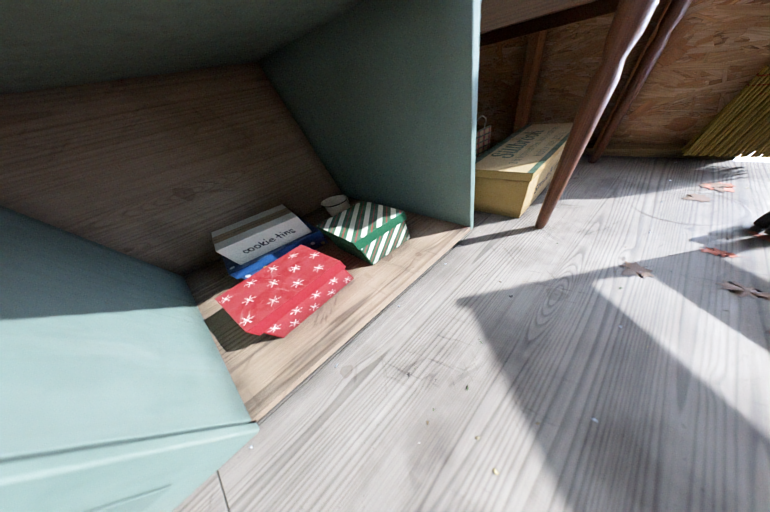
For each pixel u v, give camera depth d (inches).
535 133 31.55
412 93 14.12
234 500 12.21
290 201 28.87
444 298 20.31
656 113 32.18
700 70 27.23
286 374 13.53
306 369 13.55
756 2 22.26
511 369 14.82
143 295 16.01
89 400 7.85
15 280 10.32
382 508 11.03
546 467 11.12
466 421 13.10
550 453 11.47
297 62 17.61
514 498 10.53
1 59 8.86
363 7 11.76
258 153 23.83
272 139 24.13
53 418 6.80
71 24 7.52
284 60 18.26
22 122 14.01
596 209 26.51
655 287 17.52
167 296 18.13
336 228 18.93
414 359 16.47
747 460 10.19
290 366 13.89
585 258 21.03
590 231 23.76
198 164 20.83
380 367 16.46
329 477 12.26
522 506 10.31
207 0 7.96
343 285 18.45
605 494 10.15
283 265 17.51
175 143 19.14
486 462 11.63
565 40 31.54
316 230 22.83
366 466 12.34
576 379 13.75
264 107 22.32
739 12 23.13
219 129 20.71
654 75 29.54
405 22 11.22
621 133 36.15
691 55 26.76
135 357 10.74
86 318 10.96
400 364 16.37
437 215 23.85
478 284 20.87
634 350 14.41
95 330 10.67
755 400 11.65
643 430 11.53
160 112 17.75
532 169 22.53
